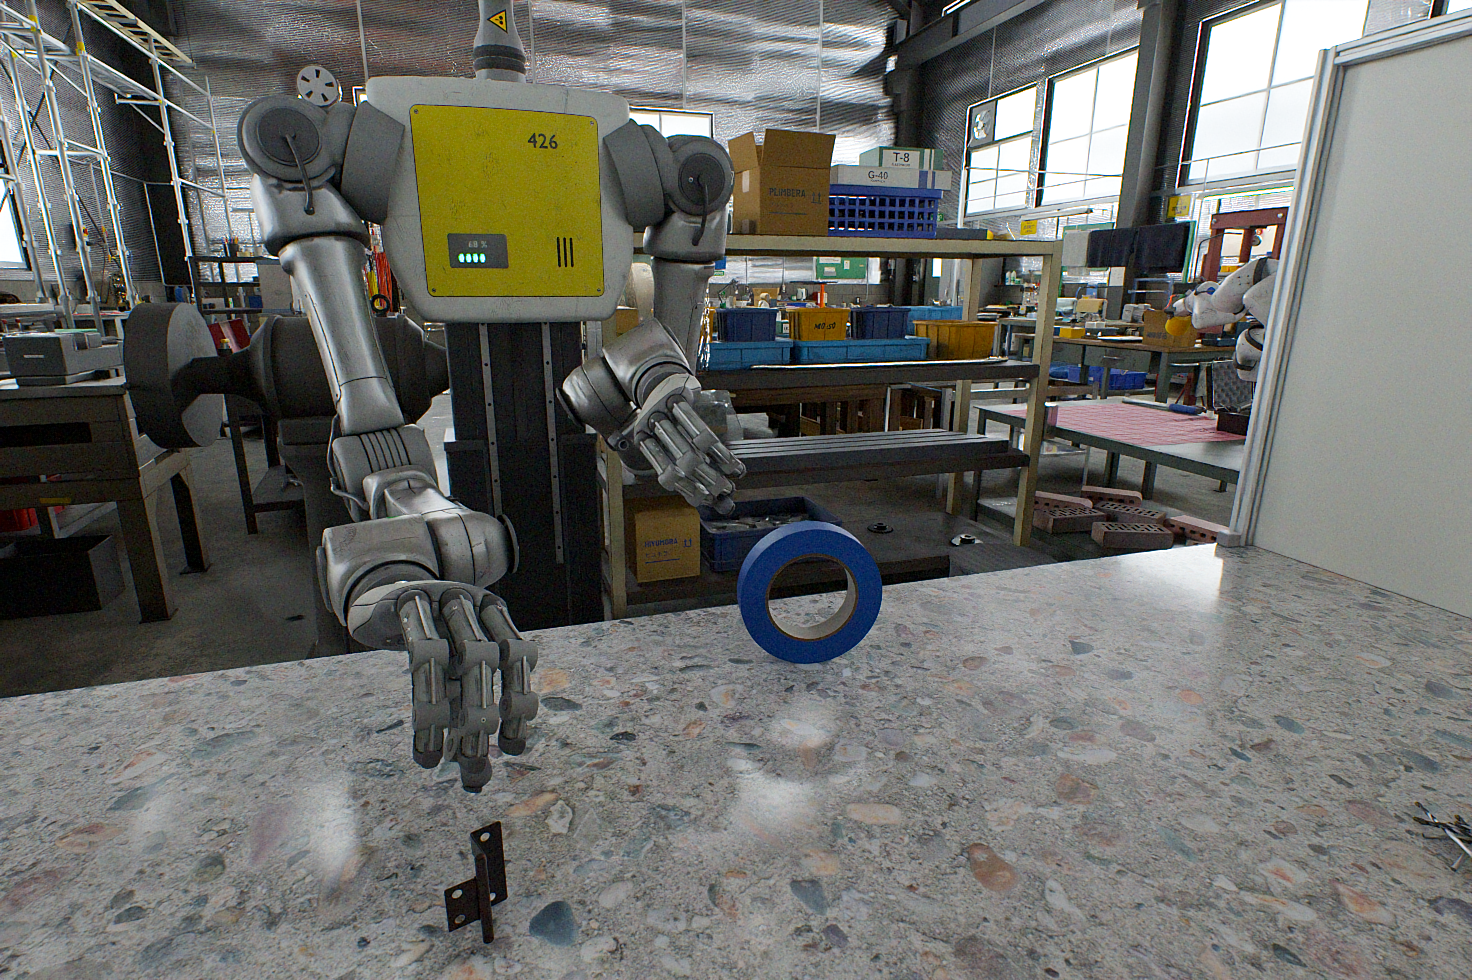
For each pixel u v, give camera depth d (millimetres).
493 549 608
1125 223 9303
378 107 870
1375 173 806
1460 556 761
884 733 562
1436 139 753
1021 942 383
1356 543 853
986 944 382
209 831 460
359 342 860
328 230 854
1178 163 8896
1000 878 424
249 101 11096
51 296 8190
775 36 13063
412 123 873
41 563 2647
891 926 392
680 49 12663
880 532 3142
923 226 2668
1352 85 821
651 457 661
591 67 12331
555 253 947
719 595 2879
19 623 2633
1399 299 794
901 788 500
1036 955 375
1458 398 753
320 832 459
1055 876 426
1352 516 855
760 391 4163
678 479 650
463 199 901
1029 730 566
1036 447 2881
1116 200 9836
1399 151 784
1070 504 3257
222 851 444
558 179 927
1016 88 11497
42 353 2388
